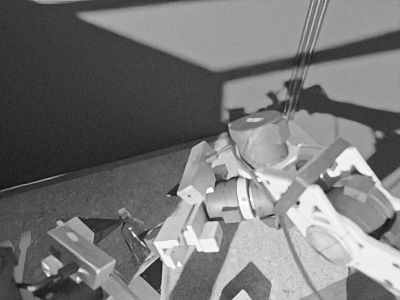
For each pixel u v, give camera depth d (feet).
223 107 2.799
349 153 0.728
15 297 0.663
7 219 2.230
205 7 1.987
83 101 2.161
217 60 2.358
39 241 2.054
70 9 1.682
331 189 0.772
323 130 2.729
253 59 2.497
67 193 2.435
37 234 2.104
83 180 2.560
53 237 0.851
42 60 1.832
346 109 2.350
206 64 2.345
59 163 2.520
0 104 1.936
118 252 1.957
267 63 2.595
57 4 1.639
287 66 2.721
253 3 2.105
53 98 2.051
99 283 0.787
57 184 2.531
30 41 1.725
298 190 0.646
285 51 2.572
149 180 2.528
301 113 3.023
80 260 0.794
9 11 1.577
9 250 0.708
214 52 2.289
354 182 0.686
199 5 1.961
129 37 1.938
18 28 1.652
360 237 0.596
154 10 1.870
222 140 2.978
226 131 3.094
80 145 2.462
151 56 2.103
